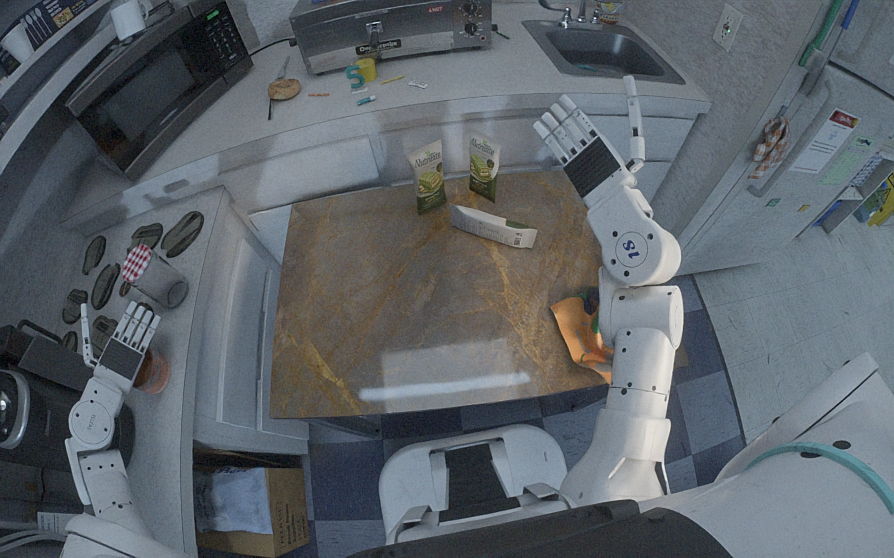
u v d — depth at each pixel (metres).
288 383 0.655
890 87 0.340
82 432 0.338
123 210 0.794
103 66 0.484
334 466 1.229
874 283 1.300
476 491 0.563
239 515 0.827
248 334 0.902
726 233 1.054
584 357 0.633
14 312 0.522
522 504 0.436
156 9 0.590
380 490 0.856
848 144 0.583
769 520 0.058
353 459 1.238
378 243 0.781
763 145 0.576
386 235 0.789
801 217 0.977
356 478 1.206
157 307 0.671
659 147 0.857
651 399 0.338
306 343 0.690
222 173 0.777
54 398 0.423
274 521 0.918
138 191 0.721
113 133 0.573
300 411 0.630
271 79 0.827
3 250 0.485
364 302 0.720
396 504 0.833
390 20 0.676
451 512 0.453
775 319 1.312
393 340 0.680
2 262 0.482
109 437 0.373
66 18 0.441
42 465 0.355
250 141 0.695
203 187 0.814
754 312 1.343
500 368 0.642
